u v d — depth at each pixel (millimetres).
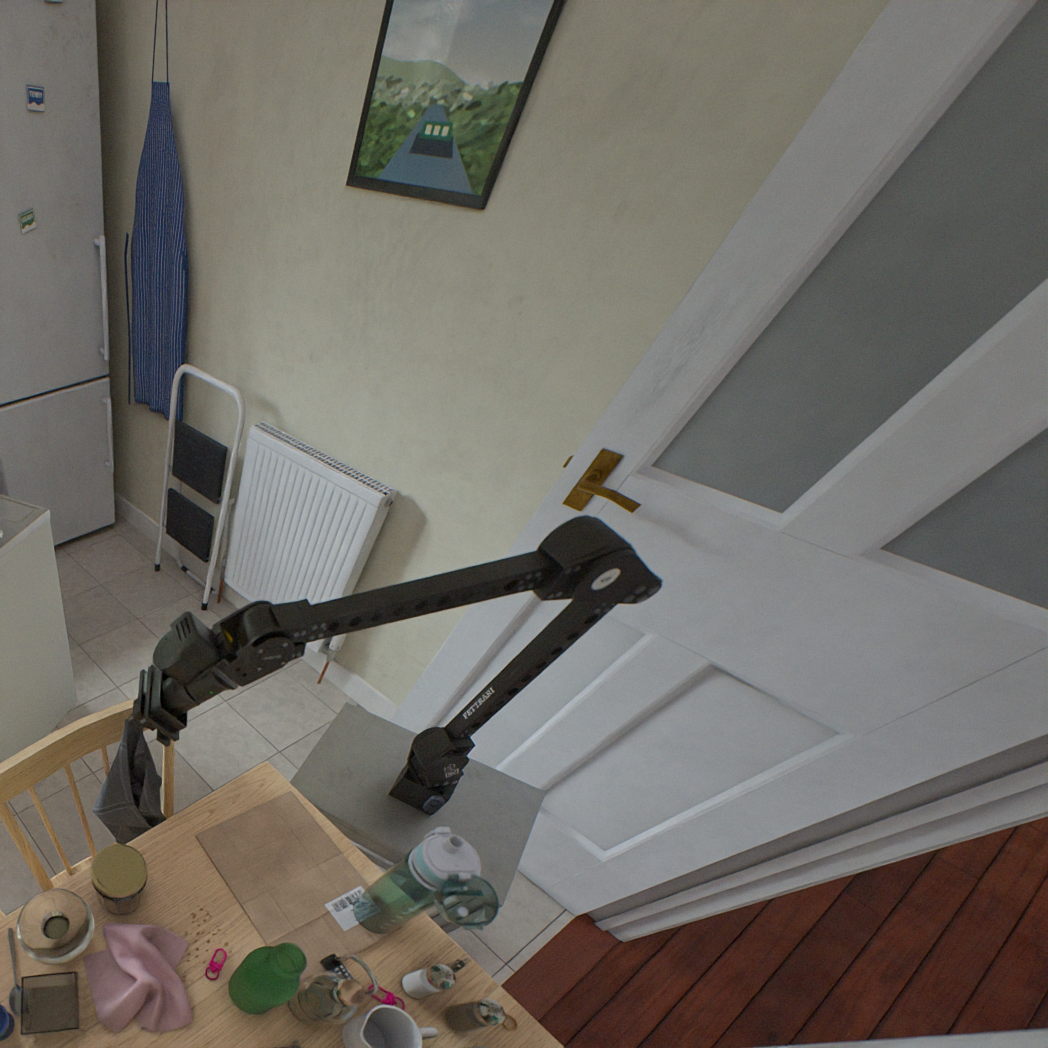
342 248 1292
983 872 1564
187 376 1924
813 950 1450
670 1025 1355
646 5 789
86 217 1708
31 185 1579
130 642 2227
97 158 1618
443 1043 679
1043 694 716
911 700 812
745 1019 1359
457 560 1433
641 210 886
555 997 1400
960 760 803
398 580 1614
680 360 824
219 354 1756
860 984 1398
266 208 1396
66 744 837
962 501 699
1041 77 541
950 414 668
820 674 876
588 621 666
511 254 1045
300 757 1866
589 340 1014
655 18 788
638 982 1416
